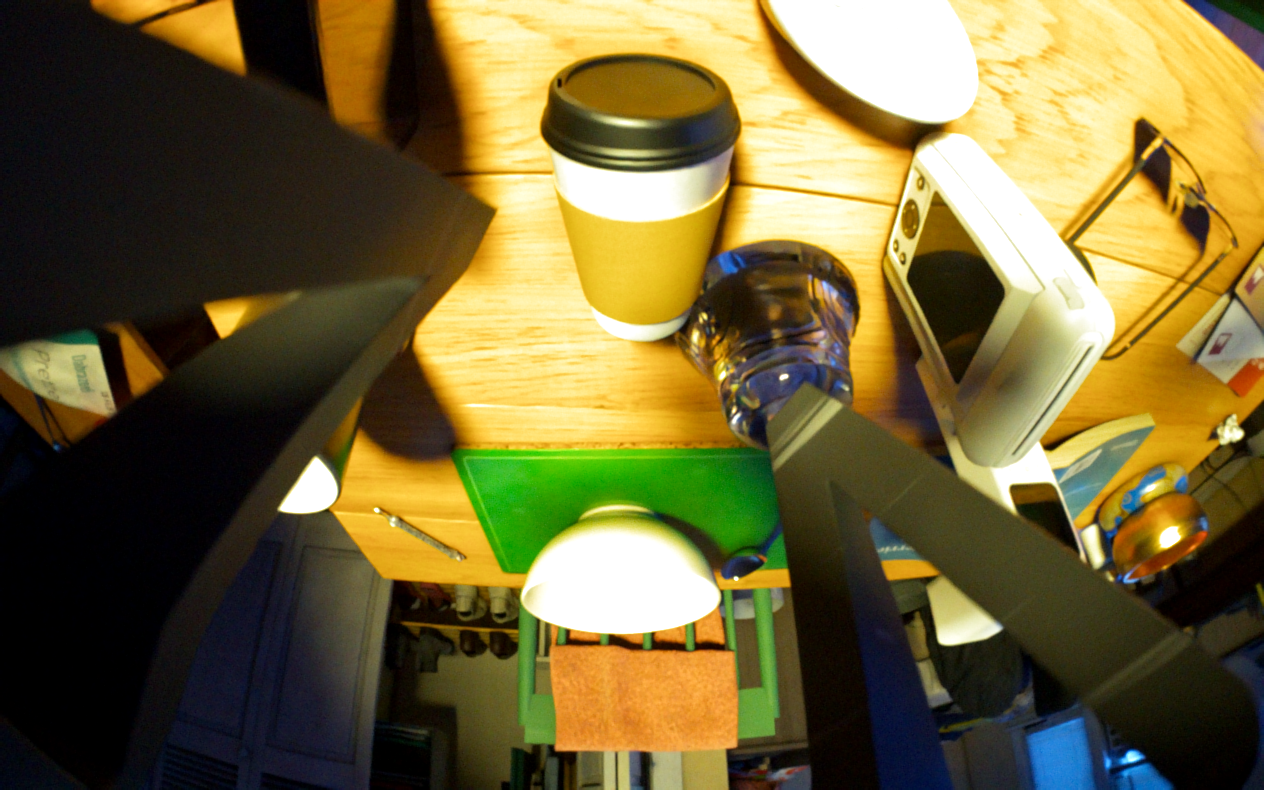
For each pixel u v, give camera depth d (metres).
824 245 0.254
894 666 0.059
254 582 1.740
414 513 0.450
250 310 0.219
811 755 0.056
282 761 1.369
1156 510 0.426
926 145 0.198
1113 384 0.339
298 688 1.538
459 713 2.215
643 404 0.345
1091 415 0.370
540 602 0.438
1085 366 0.140
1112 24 0.146
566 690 0.781
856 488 0.068
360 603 1.761
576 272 0.265
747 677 2.032
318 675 1.579
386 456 0.383
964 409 0.185
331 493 0.231
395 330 0.055
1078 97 0.178
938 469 0.058
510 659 2.400
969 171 0.176
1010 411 0.162
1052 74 0.172
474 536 0.483
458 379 0.322
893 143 0.210
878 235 0.248
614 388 0.333
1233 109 0.155
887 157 0.215
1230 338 0.284
